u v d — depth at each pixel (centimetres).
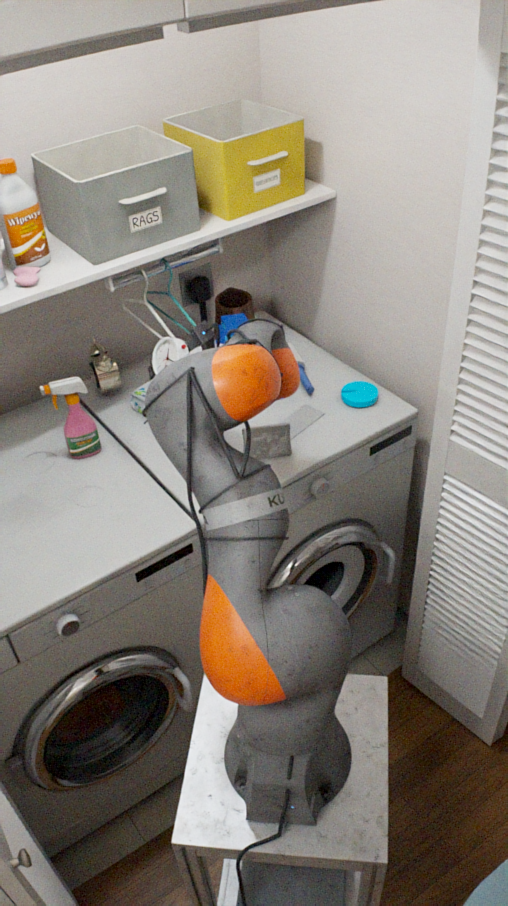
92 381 220.2
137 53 187.8
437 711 242.3
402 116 175.6
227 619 114.5
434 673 235.3
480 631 206.9
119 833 217.9
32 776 178.4
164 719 199.7
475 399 170.0
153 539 170.7
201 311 239.4
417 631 231.0
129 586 169.6
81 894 204.6
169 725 201.6
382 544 218.3
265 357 119.4
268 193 196.2
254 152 187.0
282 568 200.3
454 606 212.8
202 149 187.5
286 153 190.6
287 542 198.1
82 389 182.9
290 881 181.9
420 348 205.3
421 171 178.3
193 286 232.4
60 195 176.3
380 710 151.4
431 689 241.0
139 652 182.4
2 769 177.6
